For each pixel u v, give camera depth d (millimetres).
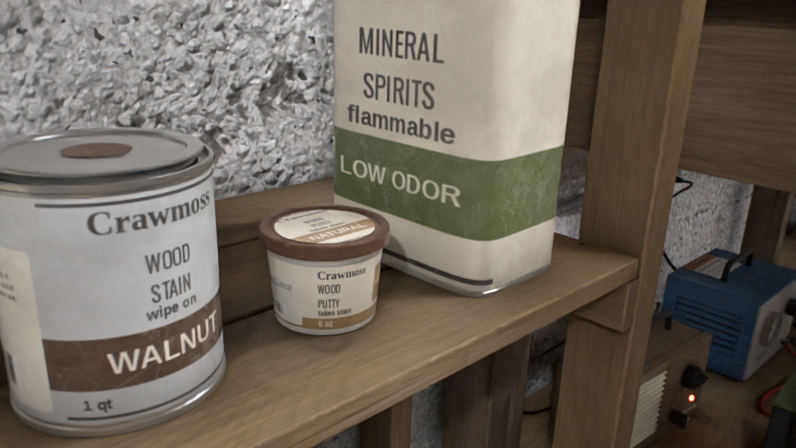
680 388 1048
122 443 312
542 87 456
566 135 770
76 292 292
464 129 443
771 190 1673
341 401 350
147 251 300
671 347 1030
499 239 467
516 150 453
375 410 369
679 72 514
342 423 353
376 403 368
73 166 296
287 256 392
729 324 1199
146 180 290
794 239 1969
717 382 1218
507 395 948
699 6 509
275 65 689
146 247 299
